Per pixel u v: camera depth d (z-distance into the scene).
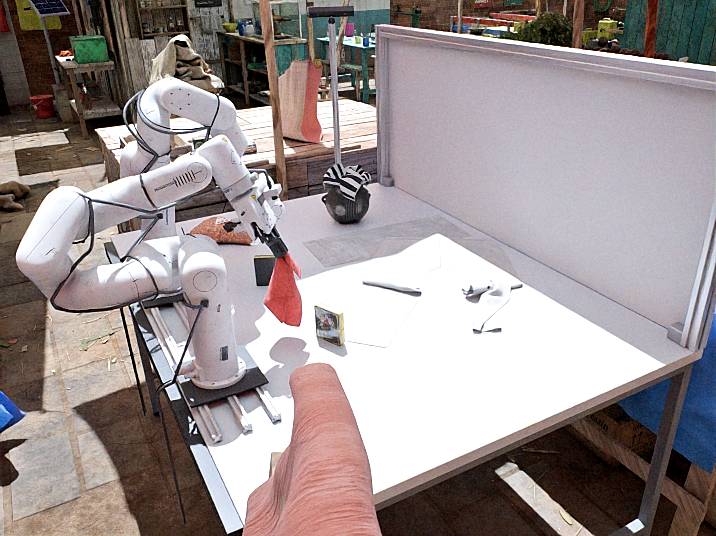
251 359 1.497
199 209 3.160
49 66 8.843
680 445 1.749
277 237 1.499
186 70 5.664
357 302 1.787
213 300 1.316
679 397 1.596
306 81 3.433
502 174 2.058
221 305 1.335
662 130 1.499
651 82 1.495
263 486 0.615
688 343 1.539
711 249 1.425
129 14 9.052
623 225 1.668
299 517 0.419
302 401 0.527
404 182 2.629
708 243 1.418
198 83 5.691
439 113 2.290
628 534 1.772
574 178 1.783
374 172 3.596
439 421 1.318
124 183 1.305
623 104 1.579
